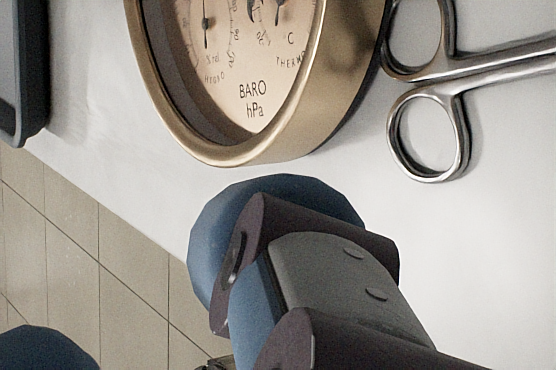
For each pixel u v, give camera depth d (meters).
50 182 3.205
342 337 0.075
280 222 0.105
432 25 0.244
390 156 0.264
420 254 0.258
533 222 0.223
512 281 0.231
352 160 0.279
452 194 0.245
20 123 0.472
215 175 0.349
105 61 0.421
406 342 0.079
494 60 0.222
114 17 0.407
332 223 0.109
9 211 3.630
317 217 0.109
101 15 0.419
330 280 0.090
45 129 0.496
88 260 2.996
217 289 0.114
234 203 0.117
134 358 2.778
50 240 3.275
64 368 0.139
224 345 2.303
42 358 0.139
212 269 0.117
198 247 0.123
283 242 0.101
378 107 0.266
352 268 0.094
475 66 0.228
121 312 2.819
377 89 0.265
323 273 0.092
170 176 0.380
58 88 0.473
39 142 0.506
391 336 0.079
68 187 3.067
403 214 0.262
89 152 0.449
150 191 0.398
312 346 0.073
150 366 2.688
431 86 0.242
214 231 0.117
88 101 0.443
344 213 0.120
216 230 0.117
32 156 3.330
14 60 0.467
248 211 0.112
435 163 0.249
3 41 0.521
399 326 0.084
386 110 0.263
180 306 2.481
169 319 2.546
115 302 2.849
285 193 0.118
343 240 0.103
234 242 0.111
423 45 0.248
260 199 0.108
